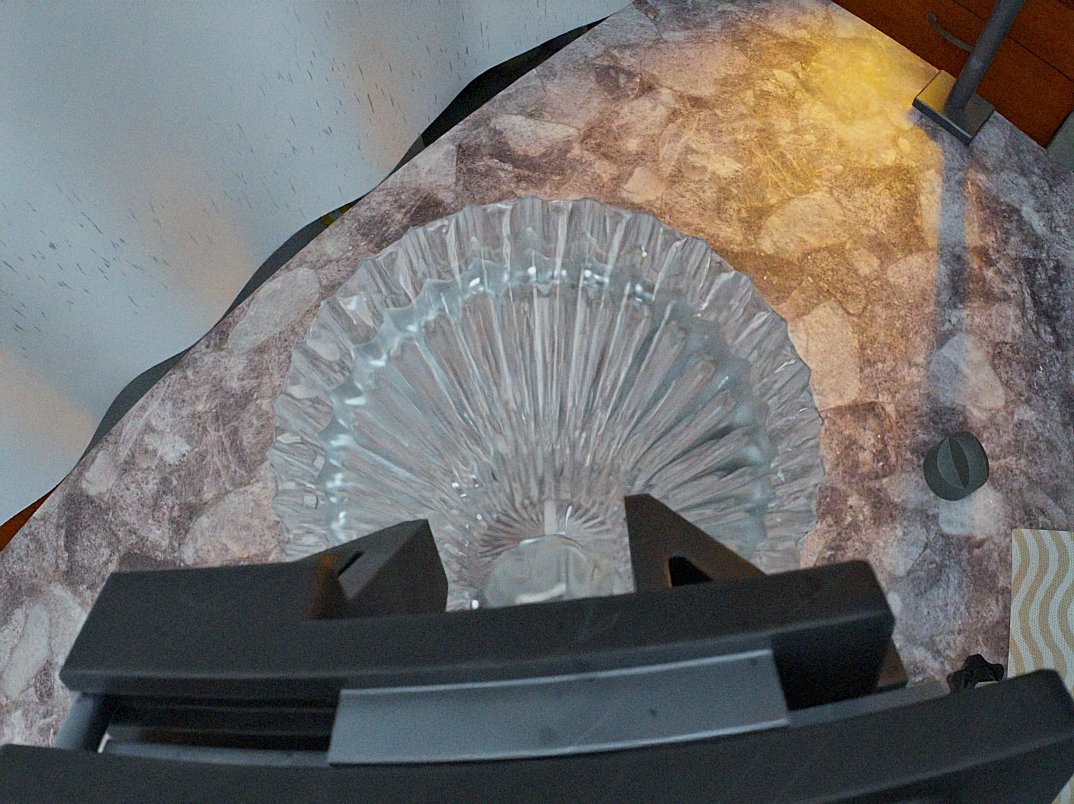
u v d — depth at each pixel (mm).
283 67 395
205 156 404
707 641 61
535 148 535
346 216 522
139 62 320
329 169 488
